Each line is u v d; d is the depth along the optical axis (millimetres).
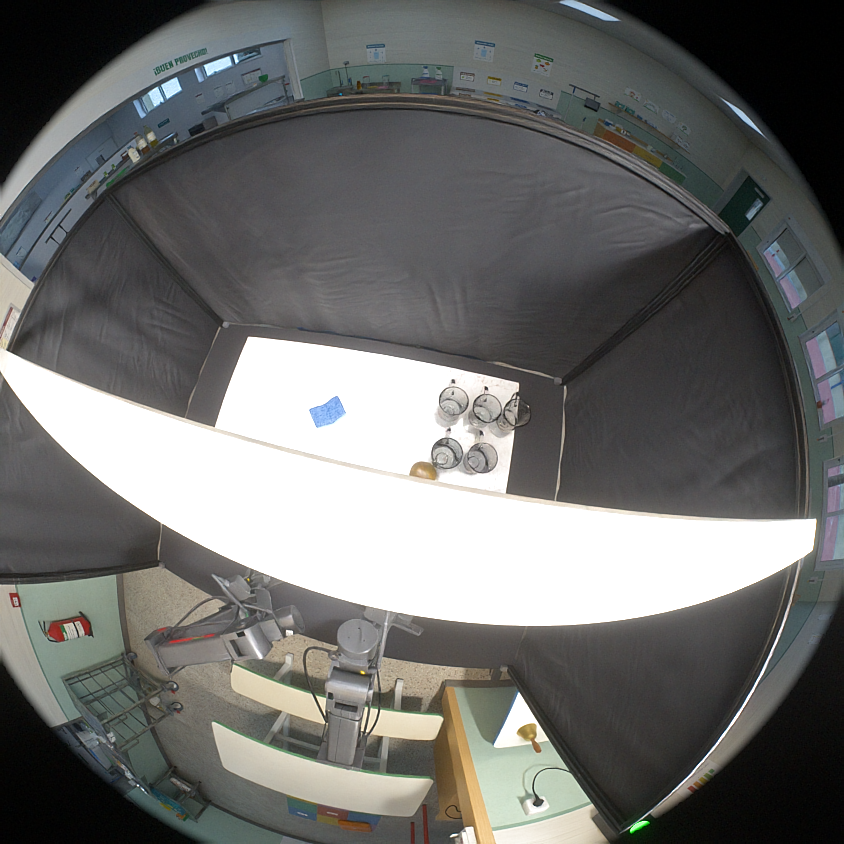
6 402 158
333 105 208
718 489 239
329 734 275
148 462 71
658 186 201
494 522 67
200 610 1411
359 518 68
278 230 494
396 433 841
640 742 122
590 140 182
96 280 360
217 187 357
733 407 230
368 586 64
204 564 736
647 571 61
